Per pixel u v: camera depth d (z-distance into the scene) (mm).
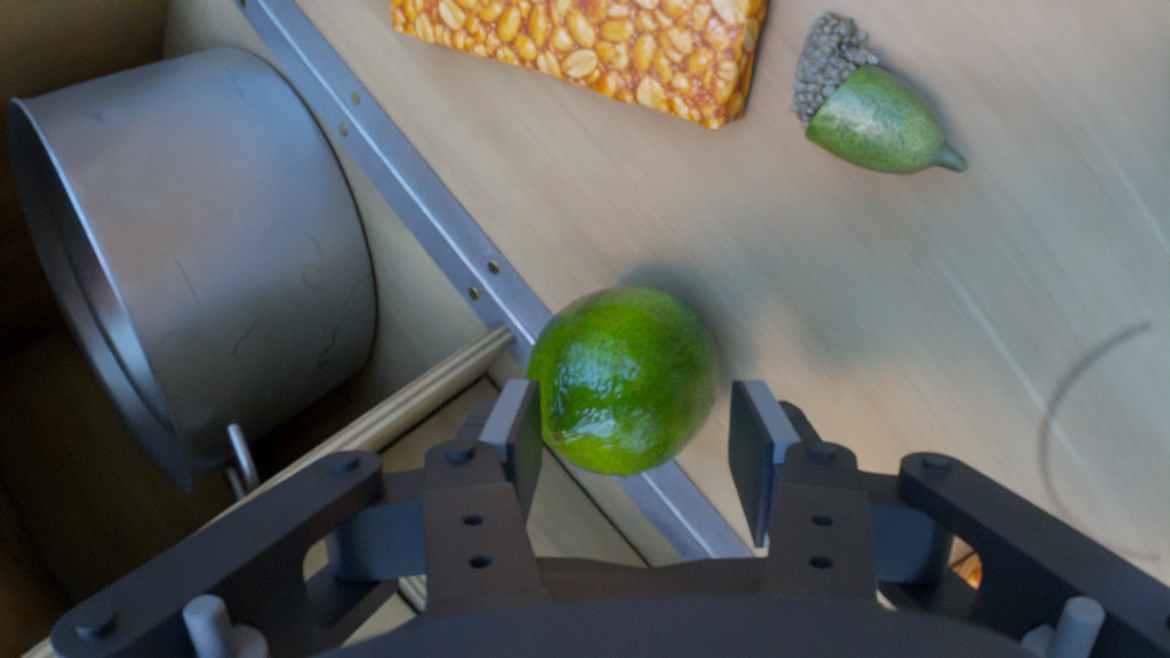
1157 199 107
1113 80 103
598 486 262
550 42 163
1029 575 69
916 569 94
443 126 222
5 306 384
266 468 517
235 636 69
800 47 141
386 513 98
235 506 166
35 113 195
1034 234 127
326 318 272
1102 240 118
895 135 119
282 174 246
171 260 210
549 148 199
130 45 310
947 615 86
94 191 193
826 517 74
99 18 277
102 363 333
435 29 184
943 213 139
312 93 258
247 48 276
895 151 121
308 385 287
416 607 210
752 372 192
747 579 72
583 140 190
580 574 75
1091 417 134
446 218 241
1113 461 134
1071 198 119
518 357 253
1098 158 112
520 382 143
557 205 208
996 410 150
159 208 208
